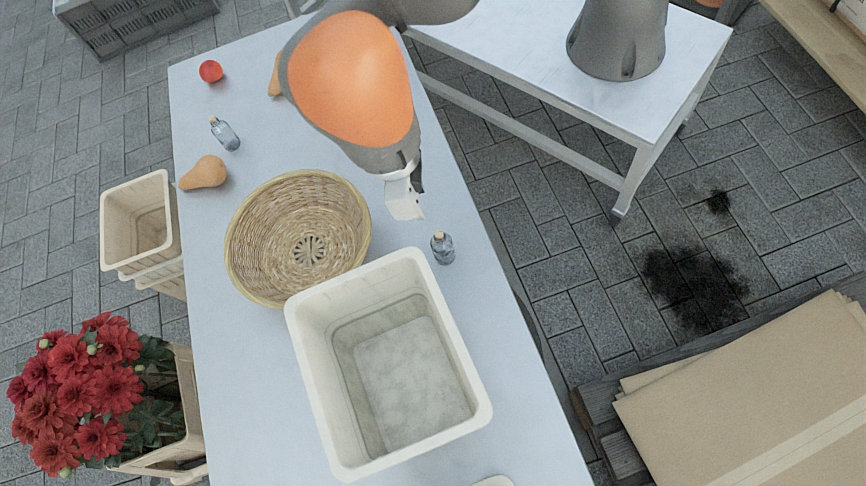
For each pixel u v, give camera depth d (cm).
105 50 210.6
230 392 86.9
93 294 161.5
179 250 126.9
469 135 166.8
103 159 187.6
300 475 79.3
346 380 76.2
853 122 148.6
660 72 115.1
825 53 135.2
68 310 160.3
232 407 85.7
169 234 122.1
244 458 81.6
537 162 159.1
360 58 48.6
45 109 206.9
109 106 200.5
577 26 116.4
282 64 56.6
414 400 81.6
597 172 130.7
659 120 109.4
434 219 96.0
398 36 118.8
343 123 53.2
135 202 137.3
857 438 98.3
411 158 62.9
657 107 111.0
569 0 129.3
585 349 131.7
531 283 141.8
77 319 158.2
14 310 163.6
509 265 145.2
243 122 114.1
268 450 81.7
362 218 91.3
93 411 86.9
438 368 83.3
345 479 57.0
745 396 105.8
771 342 109.7
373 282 70.9
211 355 90.5
